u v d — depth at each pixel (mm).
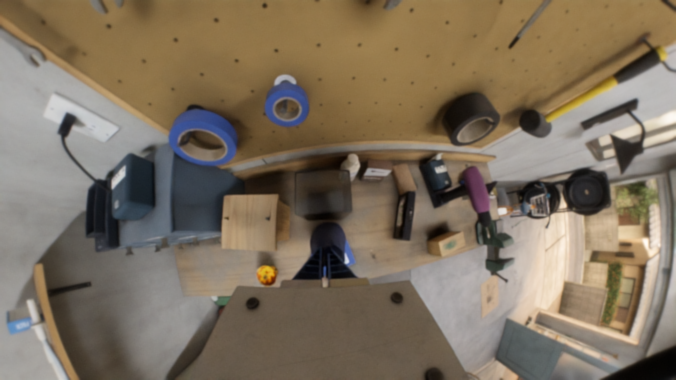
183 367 462
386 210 495
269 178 472
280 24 76
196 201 242
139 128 123
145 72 54
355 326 52
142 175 144
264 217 310
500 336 1450
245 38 80
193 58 75
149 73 59
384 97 205
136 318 331
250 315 52
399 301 61
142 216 160
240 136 241
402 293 67
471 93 170
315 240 220
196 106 137
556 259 1660
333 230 270
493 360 1431
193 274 438
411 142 366
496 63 95
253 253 460
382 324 52
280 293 65
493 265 453
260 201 311
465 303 1405
